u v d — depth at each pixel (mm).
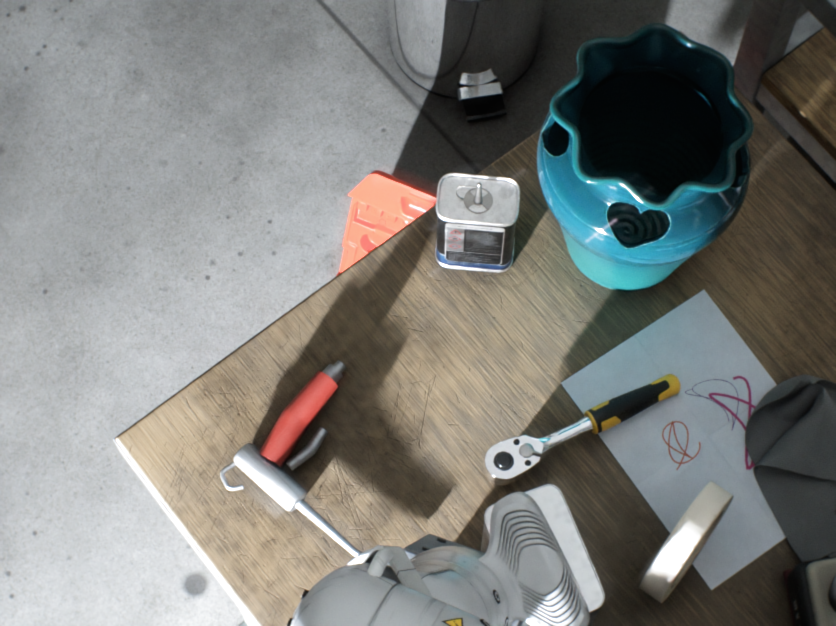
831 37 1750
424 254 1660
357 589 831
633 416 1599
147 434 1595
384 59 2767
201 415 1602
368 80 2753
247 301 2615
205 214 2668
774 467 1578
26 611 2439
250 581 1544
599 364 1618
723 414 1600
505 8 2502
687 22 2793
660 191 1666
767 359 1620
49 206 2675
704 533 1448
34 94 2749
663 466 1581
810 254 1660
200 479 1579
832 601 1451
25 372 2574
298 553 1554
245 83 2752
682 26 2790
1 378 2571
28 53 2777
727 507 1518
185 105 2739
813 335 1629
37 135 2721
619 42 1453
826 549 1545
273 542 1558
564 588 982
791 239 1665
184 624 2434
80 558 2469
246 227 2660
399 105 2736
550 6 2803
